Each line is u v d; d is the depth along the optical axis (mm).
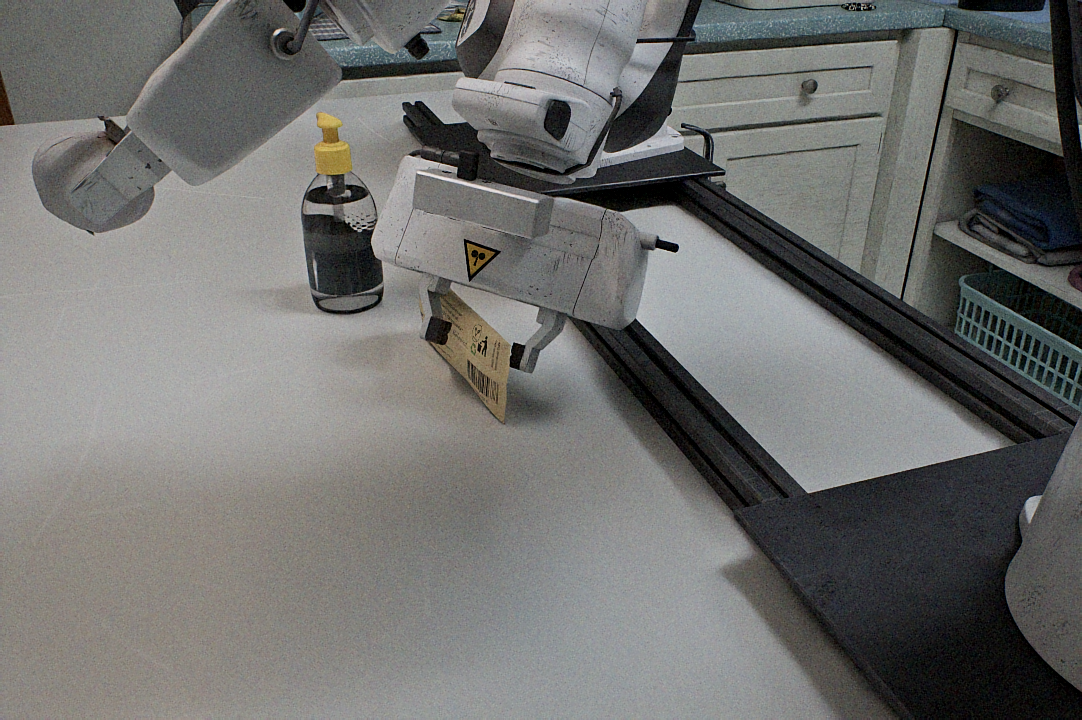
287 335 772
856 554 480
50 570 524
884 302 764
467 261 654
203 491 587
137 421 658
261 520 562
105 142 416
